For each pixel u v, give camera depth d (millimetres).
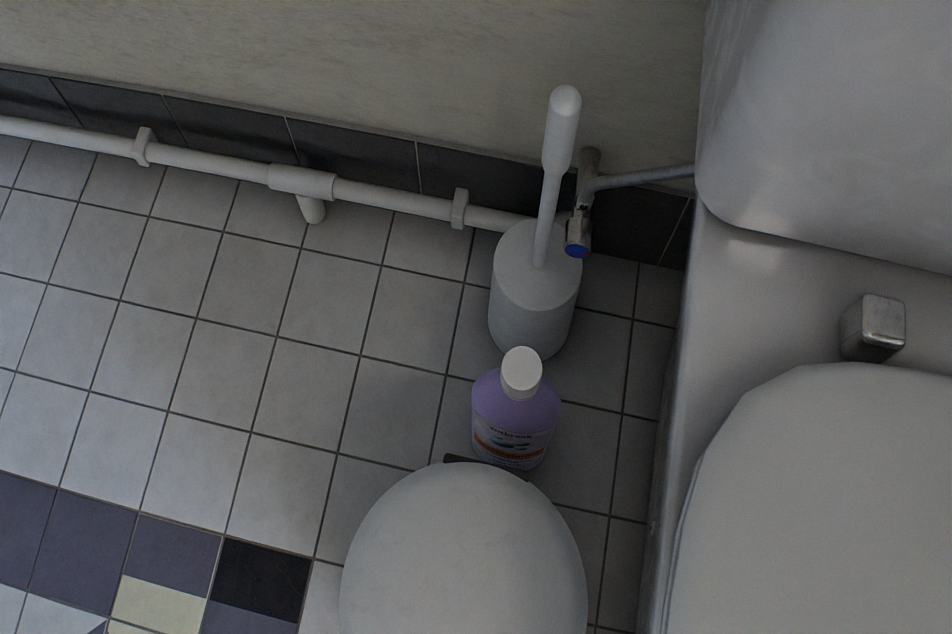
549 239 707
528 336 802
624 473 831
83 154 959
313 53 710
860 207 417
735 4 423
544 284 748
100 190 941
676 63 620
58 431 837
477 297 898
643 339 883
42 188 942
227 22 693
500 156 788
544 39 630
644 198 791
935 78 321
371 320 887
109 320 883
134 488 818
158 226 925
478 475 567
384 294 898
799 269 462
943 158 364
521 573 531
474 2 610
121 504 812
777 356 443
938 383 391
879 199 406
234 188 943
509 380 597
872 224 428
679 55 612
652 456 838
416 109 755
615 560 801
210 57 746
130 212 933
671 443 437
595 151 745
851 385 389
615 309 895
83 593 779
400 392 859
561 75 665
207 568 791
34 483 817
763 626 348
